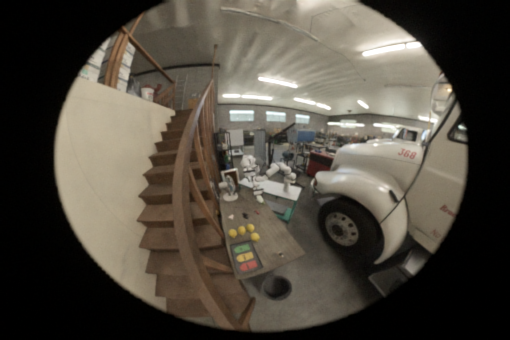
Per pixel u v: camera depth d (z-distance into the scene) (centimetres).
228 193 130.3
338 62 186.5
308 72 311.9
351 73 225.7
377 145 79.3
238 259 48.7
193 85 261.3
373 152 78.1
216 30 89.4
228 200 124.1
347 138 1144.2
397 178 45.6
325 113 1193.2
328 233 107.5
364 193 68.3
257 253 55.7
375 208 52.9
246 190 150.8
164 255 44.0
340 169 138.8
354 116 968.0
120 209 37.1
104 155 32.8
